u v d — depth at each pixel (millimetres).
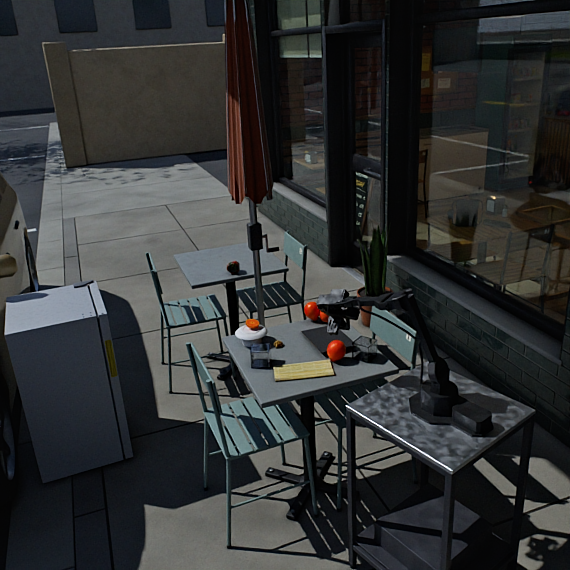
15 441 3054
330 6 4778
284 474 2887
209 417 2633
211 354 3686
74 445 2927
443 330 3913
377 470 2913
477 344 3578
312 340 2625
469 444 1869
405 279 4276
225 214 7518
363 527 2578
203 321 3590
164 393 3670
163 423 3375
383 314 2754
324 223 5551
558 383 2980
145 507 2761
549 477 2805
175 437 3248
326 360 2462
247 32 2610
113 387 2910
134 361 4070
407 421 1998
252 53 2639
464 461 1797
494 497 2703
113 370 2894
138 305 4965
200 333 4417
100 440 2975
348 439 2150
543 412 3124
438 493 2402
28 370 2712
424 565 2103
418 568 2136
